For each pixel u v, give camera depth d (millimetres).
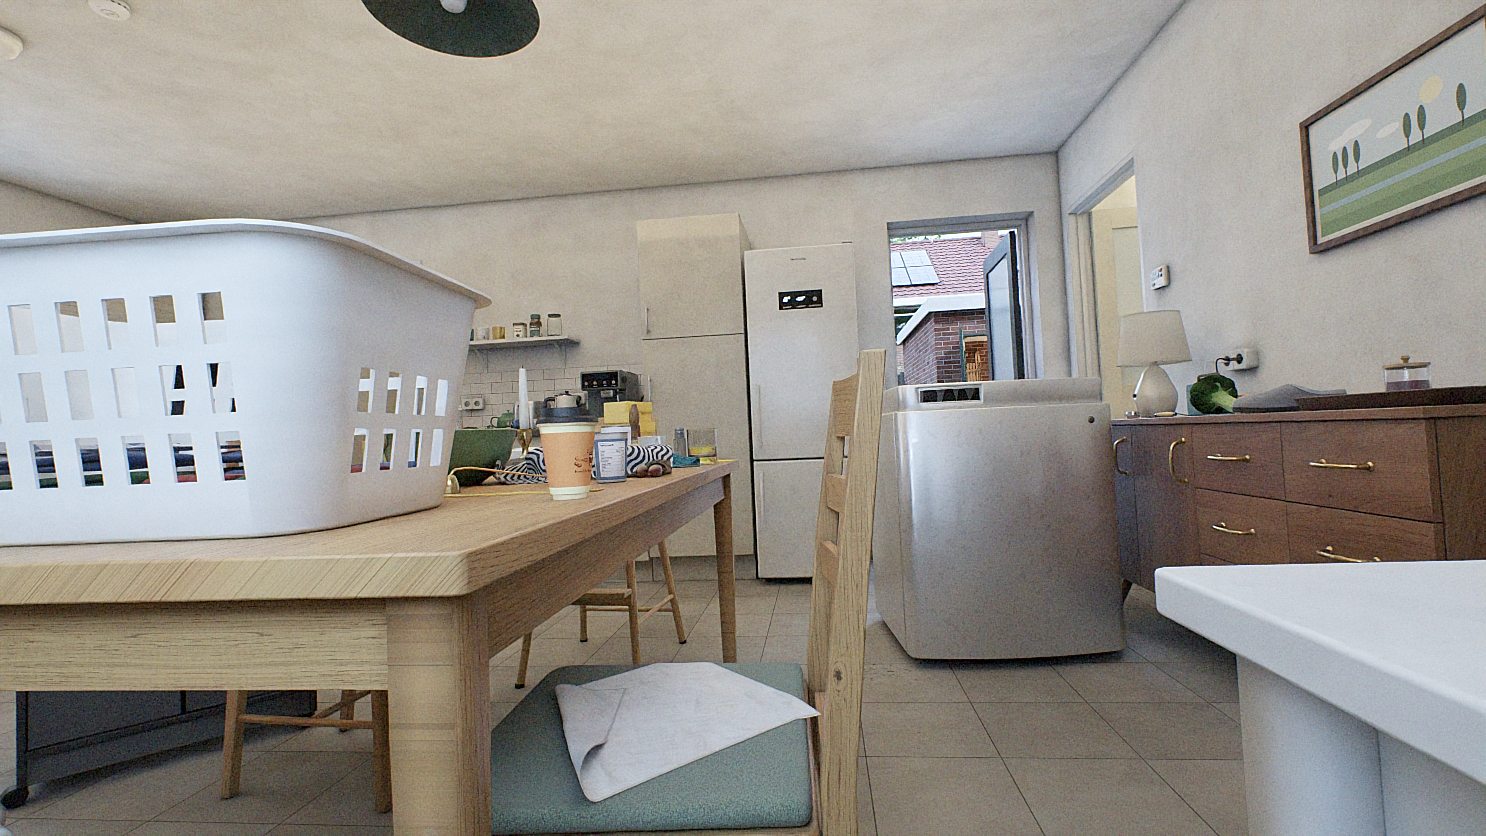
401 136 3537
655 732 776
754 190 4338
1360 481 1399
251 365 570
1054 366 4091
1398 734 182
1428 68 1643
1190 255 2734
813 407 3553
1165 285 2911
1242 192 2387
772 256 3603
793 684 908
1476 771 161
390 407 4277
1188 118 2700
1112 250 3923
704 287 3750
